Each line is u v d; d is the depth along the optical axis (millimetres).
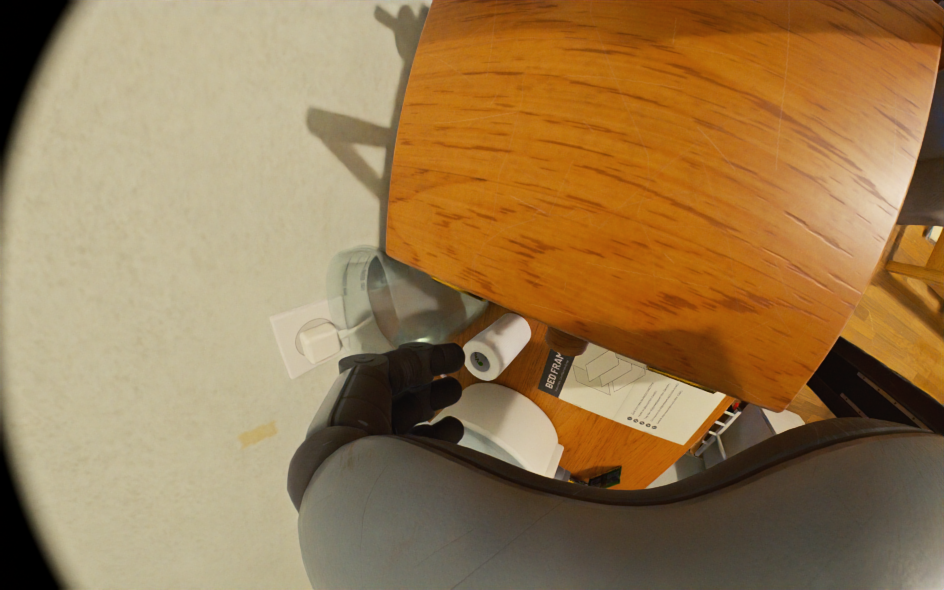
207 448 92
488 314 282
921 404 217
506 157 62
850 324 812
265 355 150
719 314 58
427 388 96
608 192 57
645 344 67
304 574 193
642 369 240
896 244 611
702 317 59
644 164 52
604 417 279
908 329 664
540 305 73
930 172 356
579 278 67
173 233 60
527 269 71
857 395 389
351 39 109
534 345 275
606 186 57
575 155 56
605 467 309
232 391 119
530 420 273
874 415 320
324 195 165
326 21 85
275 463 165
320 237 178
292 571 171
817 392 532
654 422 257
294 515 188
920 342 638
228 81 56
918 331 635
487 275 76
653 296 62
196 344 87
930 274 430
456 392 107
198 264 81
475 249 74
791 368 54
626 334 68
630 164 53
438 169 69
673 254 57
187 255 72
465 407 262
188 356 81
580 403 280
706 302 58
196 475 78
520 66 51
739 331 57
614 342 70
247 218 107
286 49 75
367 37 119
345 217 196
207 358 96
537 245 68
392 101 180
